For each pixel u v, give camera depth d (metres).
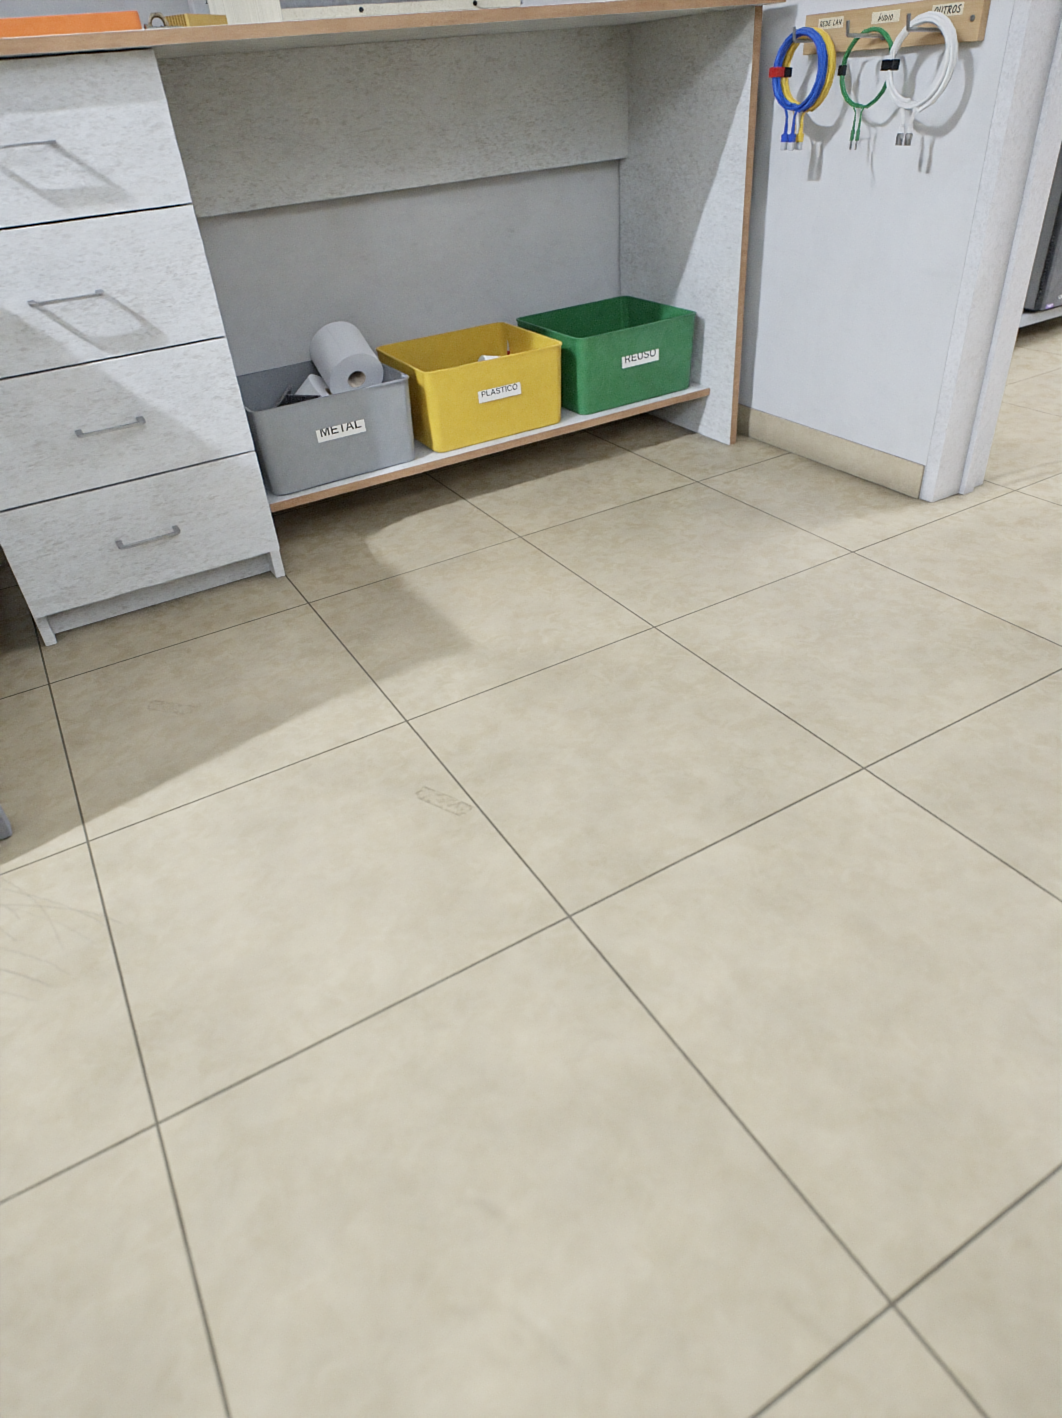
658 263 2.152
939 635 1.405
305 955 0.980
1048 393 2.283
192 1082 0.863
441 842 1.109
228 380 1.516
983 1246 0.696
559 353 1.918
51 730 1.375
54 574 1.524
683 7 1.569
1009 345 1.693
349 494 2.078
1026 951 0.914
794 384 2.013
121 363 1.425
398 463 1.862
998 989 0.880
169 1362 0.673
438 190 1.988
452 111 1.880
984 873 1.002
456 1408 0.636
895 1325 0.658
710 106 1.849
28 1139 0.828
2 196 1.256
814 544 1.693
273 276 1.905
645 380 2.064
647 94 1.993
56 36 1.182
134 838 1.158
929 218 1.602
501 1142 0.792
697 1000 0.896
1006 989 0.880
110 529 1.535
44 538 1.490
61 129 1.253
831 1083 0.814
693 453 2.127
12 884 1.105
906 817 1.083
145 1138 0.820
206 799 1.211
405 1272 0.712
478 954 0.963
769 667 1.368
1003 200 1.509
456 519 1.915
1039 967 0.897
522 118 1.956
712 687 1.336
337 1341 0.676
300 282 1.937
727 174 1.871
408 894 1.042
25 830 1.187
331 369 1.824
